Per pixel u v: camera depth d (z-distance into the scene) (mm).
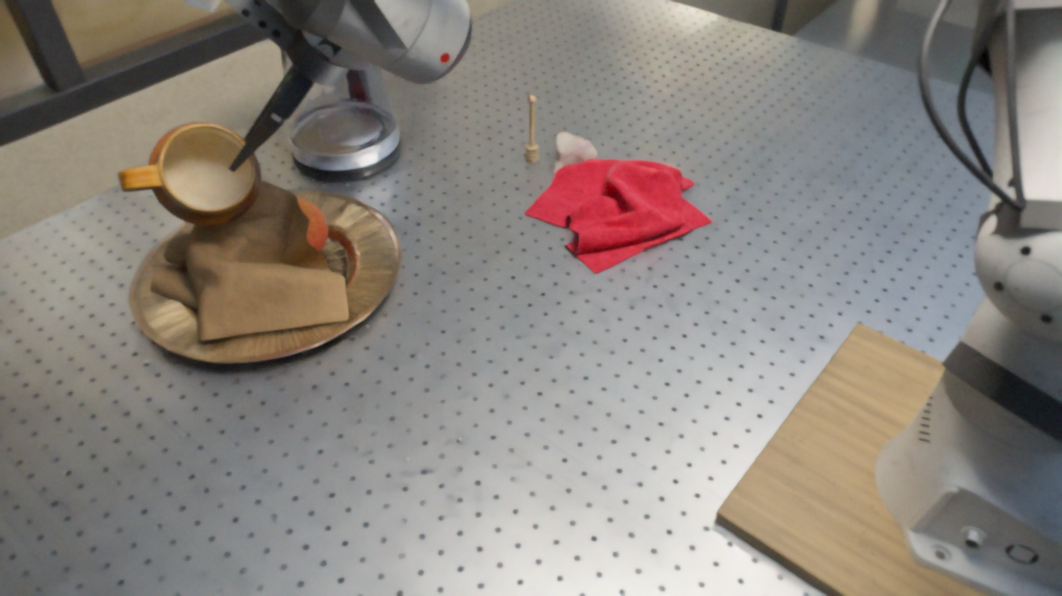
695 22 1557
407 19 652
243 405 842
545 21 1566
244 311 886
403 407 838
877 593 663
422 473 782
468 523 734
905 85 1357
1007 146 491
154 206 1111
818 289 971
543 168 1176
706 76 1388
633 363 882
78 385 865
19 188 1198
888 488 723
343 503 751
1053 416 565
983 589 662
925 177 1153
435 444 802
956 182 1140
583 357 890
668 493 757
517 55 1456
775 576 693
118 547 720
